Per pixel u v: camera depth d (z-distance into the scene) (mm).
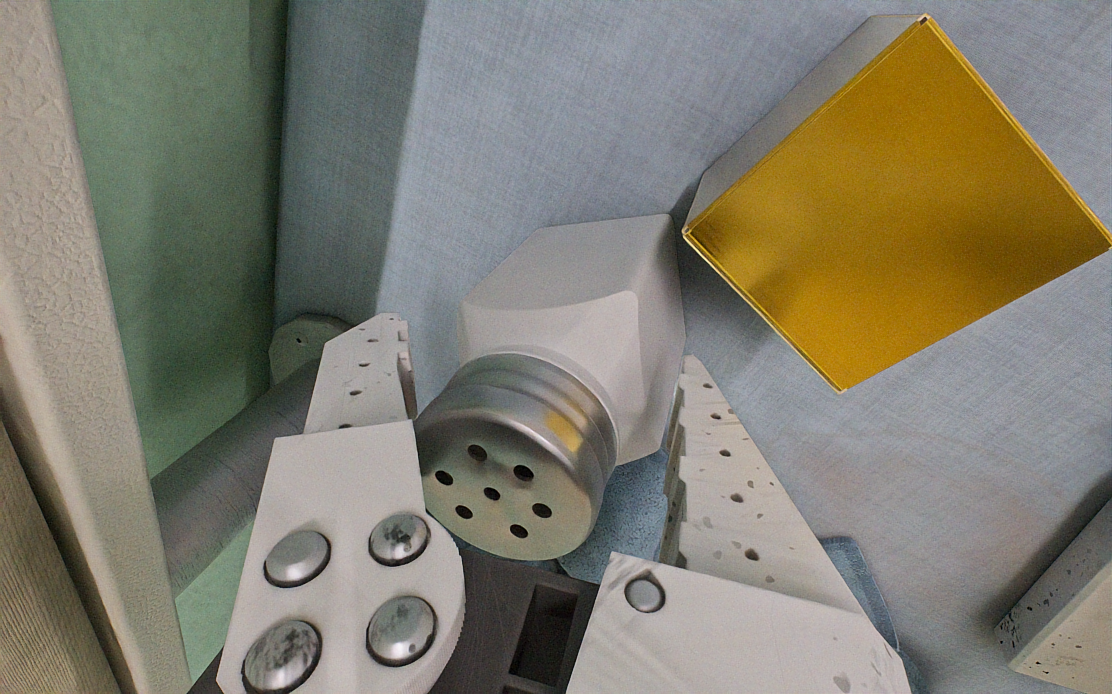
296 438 68
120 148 164
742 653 51
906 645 216
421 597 51
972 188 89
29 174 53
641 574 58
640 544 188
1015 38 115
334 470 63
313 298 224
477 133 164
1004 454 163
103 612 102
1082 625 165
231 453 183
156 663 124
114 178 167
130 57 154
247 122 204
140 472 88
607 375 109
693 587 56
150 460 250
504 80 154
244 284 250
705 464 83
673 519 84
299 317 226
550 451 89
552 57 147
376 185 186
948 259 95
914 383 161
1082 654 171
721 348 175
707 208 105
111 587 96
